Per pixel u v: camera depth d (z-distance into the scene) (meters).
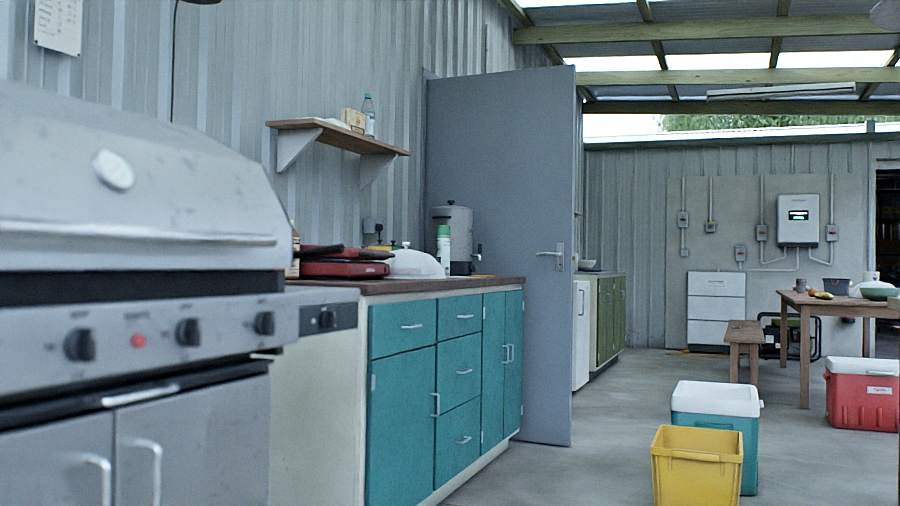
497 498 3.055
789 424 4.576
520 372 3.836
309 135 2.889
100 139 1.130
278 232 1.461
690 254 8.512
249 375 1.495
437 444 2.761
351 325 1.817
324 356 2.283
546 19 5.991
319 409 2.285
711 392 3.379
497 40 5.763
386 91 3.939
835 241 7.974
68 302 1.015
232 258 1.327
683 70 6.998
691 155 8.577
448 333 2.859
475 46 5.230
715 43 6.308
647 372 6.733
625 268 8.819
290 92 3.085
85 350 0.977
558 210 3.977
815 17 5.254
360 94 3.622
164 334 1.140
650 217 8.704
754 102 8.141
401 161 4.124
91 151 1.098
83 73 2.098
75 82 2.073
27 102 1.098
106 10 2.173
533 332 4.023
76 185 1.033
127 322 1.070
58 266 0.982
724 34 5.474
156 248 1.151
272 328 1.363
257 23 2.864
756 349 5.328
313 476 2.286
